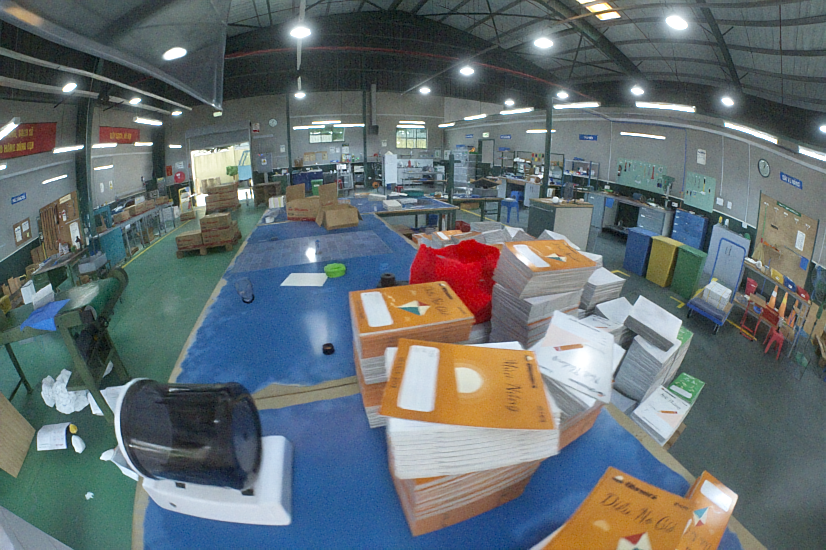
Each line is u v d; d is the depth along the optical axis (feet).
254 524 1.323
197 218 25.687
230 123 32.482
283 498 1.404
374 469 1.876
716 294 6.817
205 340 3.256
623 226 18.890
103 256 7.620
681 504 0.534
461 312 2.015
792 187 4.181
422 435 1.102
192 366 2.764
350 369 2.951
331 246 6.905
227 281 5.008
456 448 1.112
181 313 8.481
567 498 1.493
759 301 5.195
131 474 2.734
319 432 2.175
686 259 8.813
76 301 3.248
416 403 1.226
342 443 2.088
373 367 1.956
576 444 1.928
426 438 1.098
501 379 1.364
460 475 1.143
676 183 13.801
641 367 3.002
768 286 7.231
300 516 1.458
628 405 2.975
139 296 9.464
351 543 1.316
